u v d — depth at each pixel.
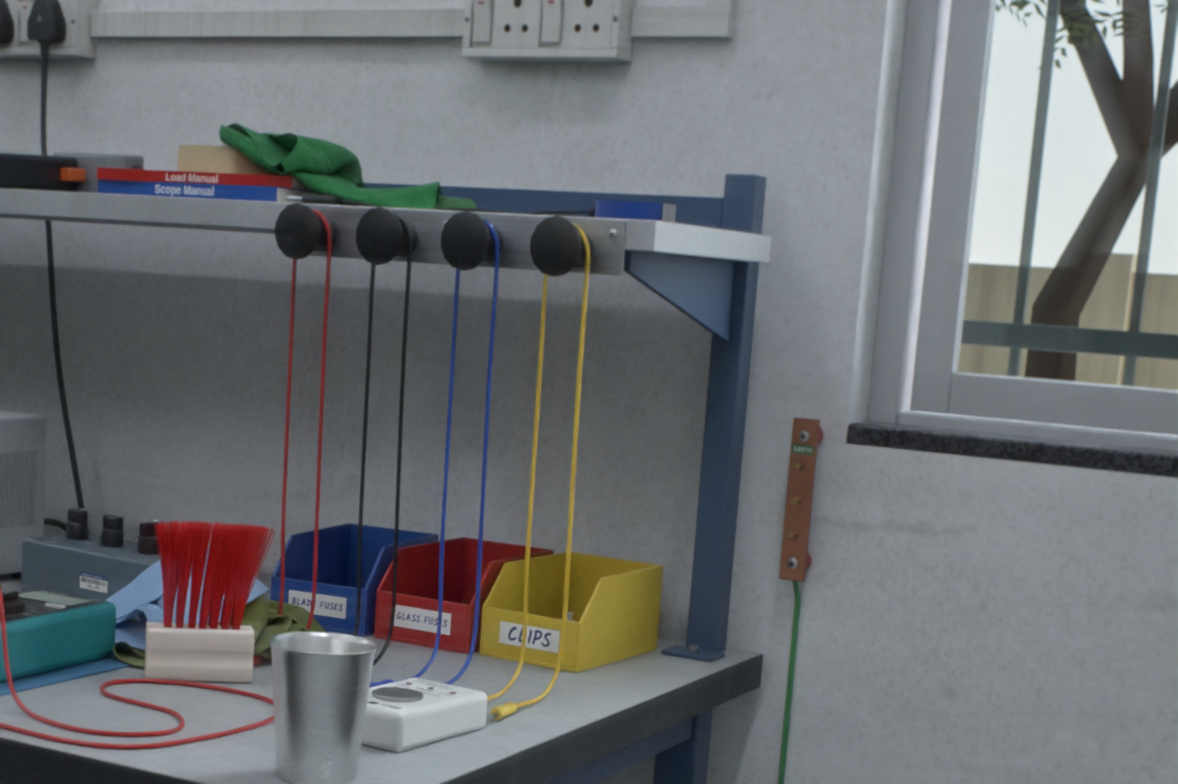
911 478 1.778
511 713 1.520
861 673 1.823
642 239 1.529
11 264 2.282
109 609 1.615
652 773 1.942
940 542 1.771
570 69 1.900
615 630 1.755
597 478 1.936
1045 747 1.745
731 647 1.885
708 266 1.715
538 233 1.525
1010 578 1.743
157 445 2.205
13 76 2.249
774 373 1.832
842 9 1.761
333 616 1.813
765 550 1.856
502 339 1.971
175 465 2.196
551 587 1.849
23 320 2.283
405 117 1.998
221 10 2.095
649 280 1.606
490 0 1.891
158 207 1.759
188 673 1.563
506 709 1.509
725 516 1.804
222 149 1.811
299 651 1.256
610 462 1.927
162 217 1.758
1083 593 1.713
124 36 2.144
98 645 1.607
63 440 2.273
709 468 1.807
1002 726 1.762
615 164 1.888
